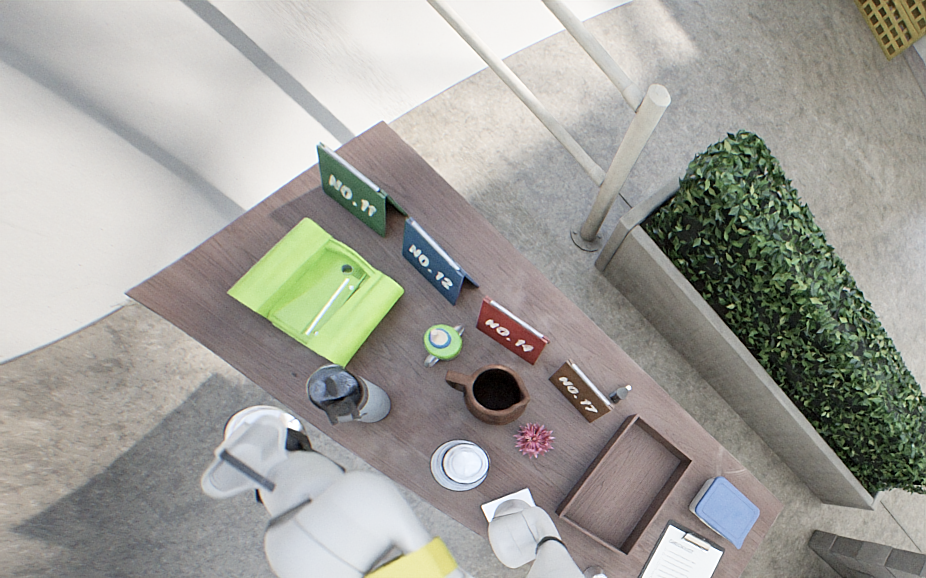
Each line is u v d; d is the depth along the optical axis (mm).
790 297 1316
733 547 1332
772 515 1423
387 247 752
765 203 1249
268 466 318
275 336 648
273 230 625
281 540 243
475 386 855
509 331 849
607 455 994
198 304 568
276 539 244
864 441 1870
